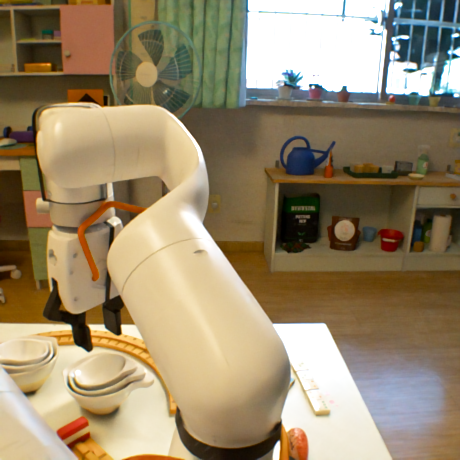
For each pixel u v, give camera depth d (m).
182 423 0.353
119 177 0.430
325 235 2.811
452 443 1.303
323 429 0.600
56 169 0.385
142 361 0.744
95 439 0.570
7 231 2.736
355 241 2.574
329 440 0.580
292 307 2.150
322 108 2.596
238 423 0.265
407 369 1.675
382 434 1.346
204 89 2.131
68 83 2.447
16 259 2.634
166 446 0.565
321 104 2.506
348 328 1.968
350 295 2.285
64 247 0.491
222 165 2.676
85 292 0.522
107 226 0.517
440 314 2.099
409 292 2.329
